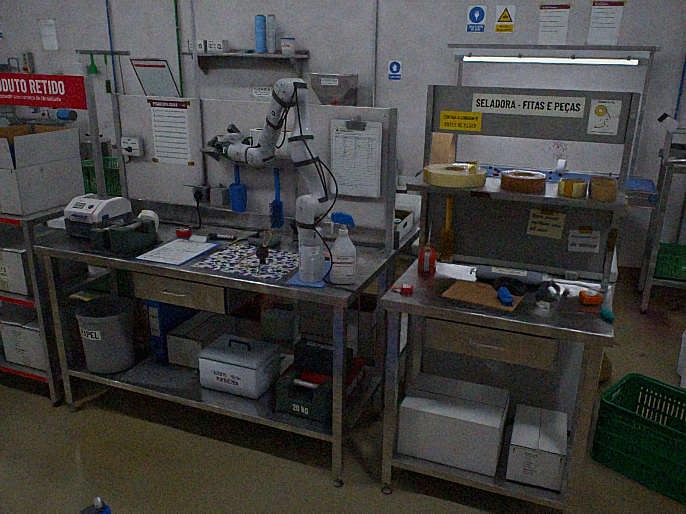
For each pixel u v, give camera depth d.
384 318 2.758
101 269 3.270
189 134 2.892
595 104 2.147
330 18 5.153
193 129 2.876
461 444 2.320
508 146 4.936
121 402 3.060
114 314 2.992
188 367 2.925
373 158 2.564
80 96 2.986
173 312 3.010
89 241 2.749
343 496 2.442
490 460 2.294
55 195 2.913
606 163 4.706
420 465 2.370
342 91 4.982
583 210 2.269
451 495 2.459
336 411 2.378
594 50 3.991
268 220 2.936
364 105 5.274
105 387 3.192
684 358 3.240
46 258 2.712
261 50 5.277
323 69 5.311
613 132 2.153
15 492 2.431
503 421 2.355
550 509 2.393
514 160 4.952
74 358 3.154
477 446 2.297
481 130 2.317
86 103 2.985
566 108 2.185
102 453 2.674
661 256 4.142
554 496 2.217
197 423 2.900
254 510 2.359
